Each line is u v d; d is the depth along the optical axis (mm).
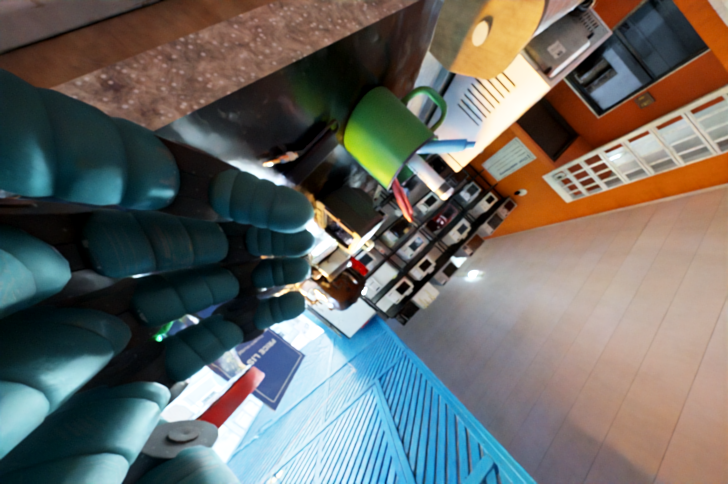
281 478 1285
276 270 59
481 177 3501
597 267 2102
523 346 1980
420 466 870
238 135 105
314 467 1209
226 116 93
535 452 1316
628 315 1561
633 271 1804
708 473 876
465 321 2960
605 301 1768
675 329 1311
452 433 916
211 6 109
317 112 131
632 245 2018
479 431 844
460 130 602
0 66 86
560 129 2948
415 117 158
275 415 2183
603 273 1998
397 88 176
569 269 2348
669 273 1591
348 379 1953
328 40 100
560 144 2910
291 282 63
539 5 196
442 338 3025
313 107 125
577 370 1510
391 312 2865
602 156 2219
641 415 1130
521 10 205
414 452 939
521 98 448
